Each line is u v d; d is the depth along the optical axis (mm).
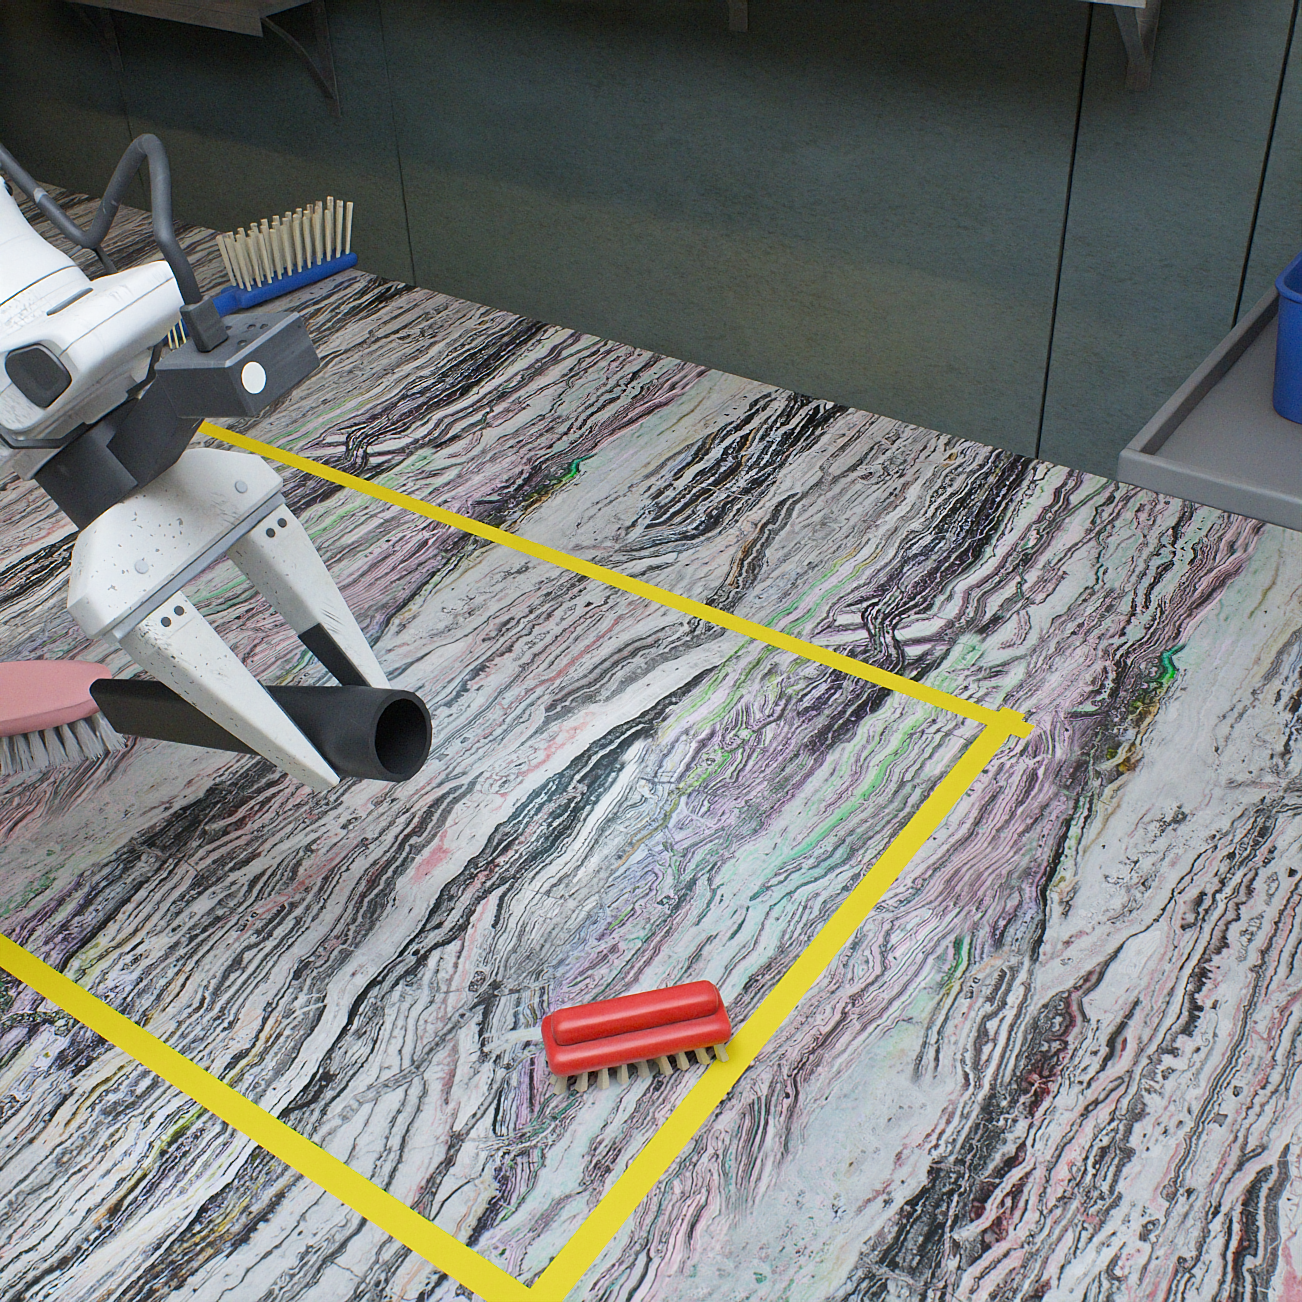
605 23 1963
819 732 985
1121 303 1758
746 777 953
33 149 2784
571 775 961
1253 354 1459
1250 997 803
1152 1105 752
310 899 884
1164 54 1596
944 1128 746
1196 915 850
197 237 1688
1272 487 1222
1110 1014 798
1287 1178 718
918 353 1943
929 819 917
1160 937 838
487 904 876
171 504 676
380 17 2174
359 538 1188
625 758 972
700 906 868
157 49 2464
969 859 890
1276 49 1534
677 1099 765
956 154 1781
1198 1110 749
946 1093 762
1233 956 825
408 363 1424
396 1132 756
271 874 901
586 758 973
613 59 1983
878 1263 691
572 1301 682
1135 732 974
